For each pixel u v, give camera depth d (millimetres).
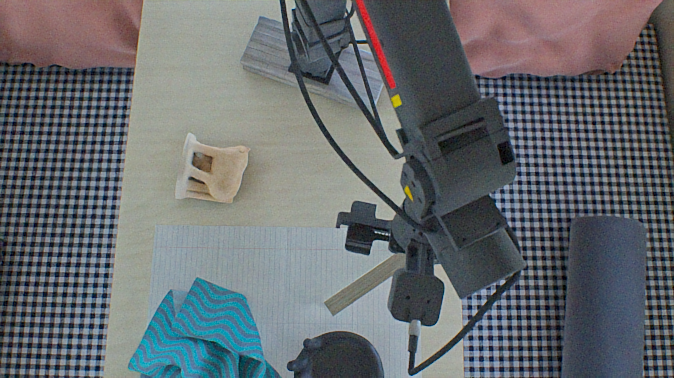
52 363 875
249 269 687
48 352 878
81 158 959
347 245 485
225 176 670
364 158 725
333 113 738
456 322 678
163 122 729
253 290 681
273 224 701
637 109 1005
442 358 667
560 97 1008
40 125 971
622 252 817
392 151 361
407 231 431
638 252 820
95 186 946
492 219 349
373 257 694
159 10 768
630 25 853
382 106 742
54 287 900
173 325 649
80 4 812
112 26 852
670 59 1023
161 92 739
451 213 353
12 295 896
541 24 831
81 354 879
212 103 737
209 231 697
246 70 750
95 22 841
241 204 706
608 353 785
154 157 718
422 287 413
